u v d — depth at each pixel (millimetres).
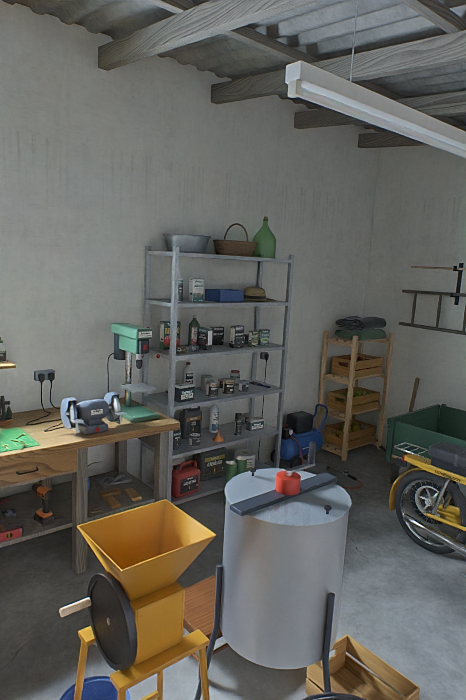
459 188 4864
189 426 4209
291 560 1878
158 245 3943
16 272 3305
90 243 3592
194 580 3170
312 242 5049
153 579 1628
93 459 3888
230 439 4264
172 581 1725
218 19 2465
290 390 5202
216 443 4152
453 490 3433
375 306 5664
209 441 4190
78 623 2747
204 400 3993
